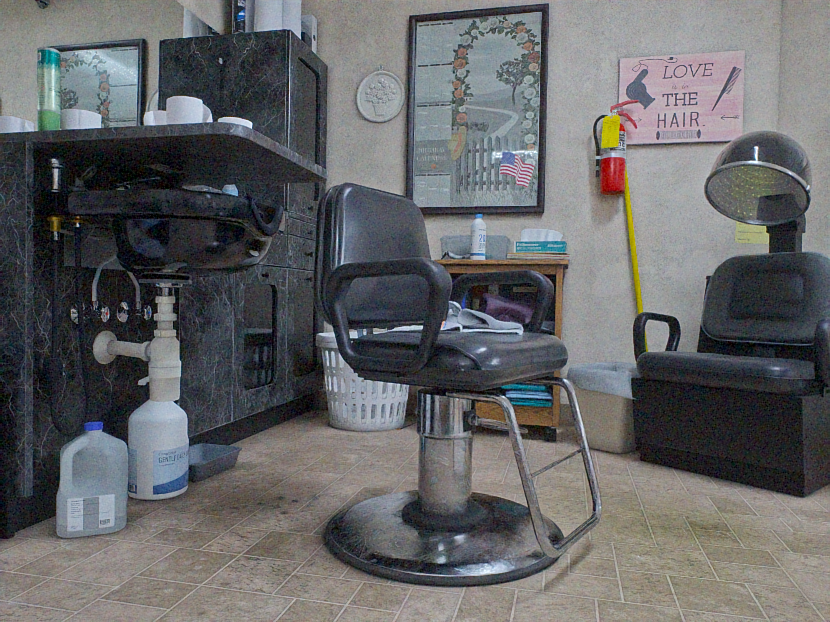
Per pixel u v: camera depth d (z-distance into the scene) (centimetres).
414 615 113.3
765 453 191.5
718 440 202.1
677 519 166.4
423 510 149.3
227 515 162.9
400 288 162.3
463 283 176.5
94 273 169.8
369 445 243.4
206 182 189.8
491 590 123.6
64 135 141.1
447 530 142.3
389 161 307.3
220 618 110.9
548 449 242.4
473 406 149.4
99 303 171.9
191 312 204.5
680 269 277.7
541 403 254.0
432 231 303.1
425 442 148.6
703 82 272.0
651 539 151.9
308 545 144.3
